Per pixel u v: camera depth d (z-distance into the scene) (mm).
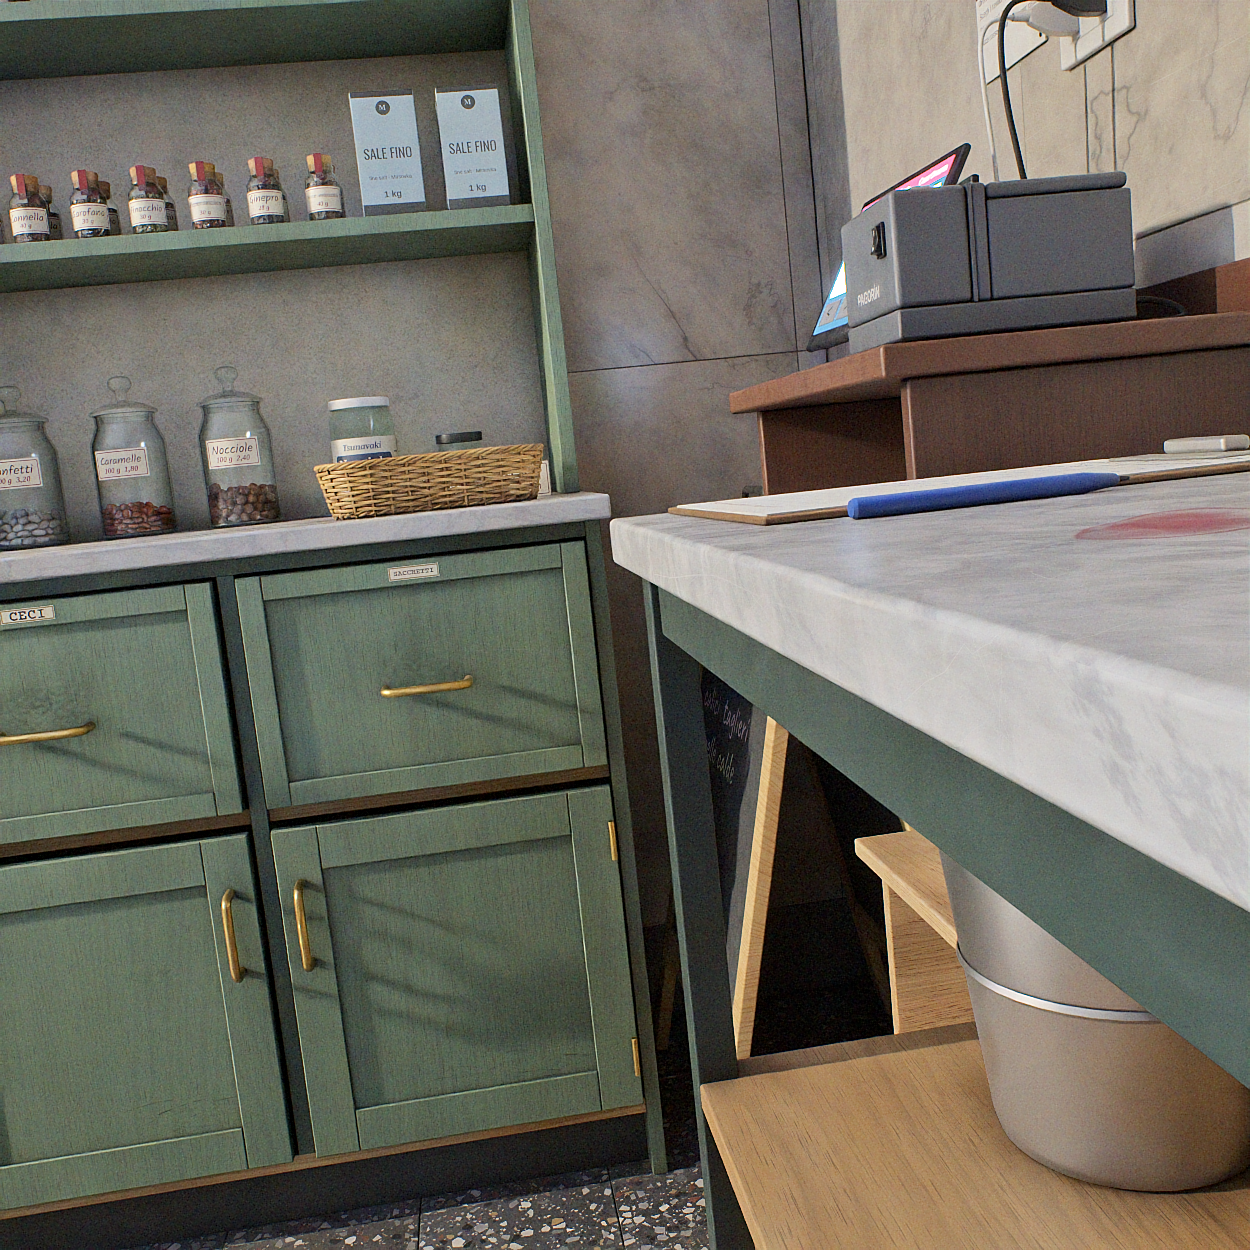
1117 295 954
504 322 1939
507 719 1530
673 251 1975
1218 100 962
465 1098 1571
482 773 1528
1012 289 945
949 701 253
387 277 1908
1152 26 1036
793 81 1971
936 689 260
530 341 1947
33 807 1466
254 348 1893
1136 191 1087
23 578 1422
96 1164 1518
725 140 1967
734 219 1982
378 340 1916
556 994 1577
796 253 2002
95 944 1493
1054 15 1125
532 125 1682
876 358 887
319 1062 1541
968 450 913
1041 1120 684
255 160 1665
